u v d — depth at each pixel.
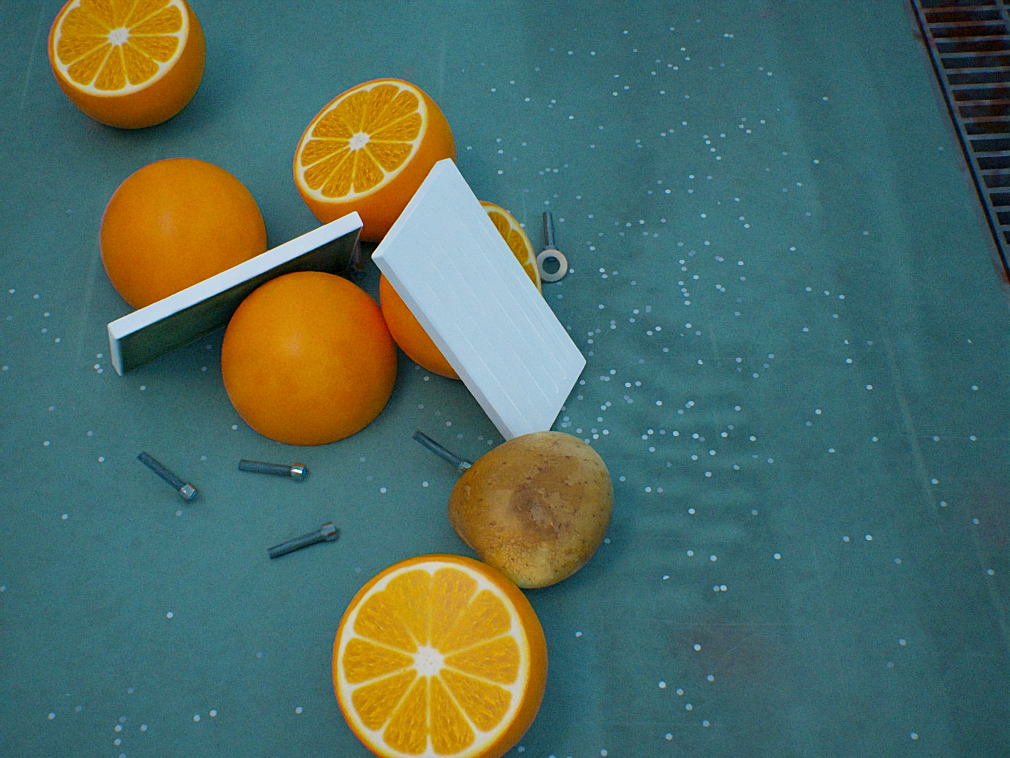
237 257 0.855
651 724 0.706
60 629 0.745
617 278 0.885
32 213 0.931
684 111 0.976
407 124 0.857
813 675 0.720
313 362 0.778
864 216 0.912
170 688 0.723
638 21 1.035
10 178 0.951
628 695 0.715
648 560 0.762
